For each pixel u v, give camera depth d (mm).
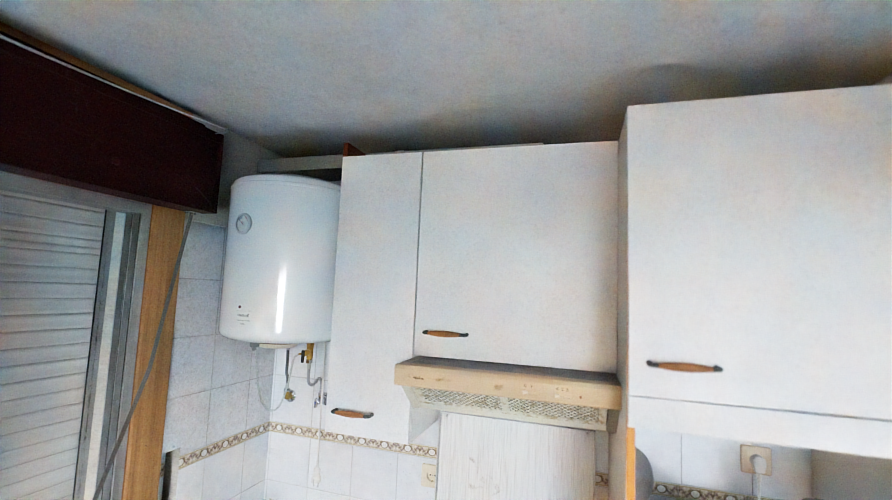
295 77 1214
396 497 1696
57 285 1253
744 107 941
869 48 956
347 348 1439
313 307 1455
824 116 895
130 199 1288
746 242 914
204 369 1564
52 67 1012
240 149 1717
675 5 849
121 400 1276
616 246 1224
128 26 999
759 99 934
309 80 1228
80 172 1078
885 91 868
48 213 1229
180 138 1349
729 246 923
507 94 1261
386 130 1589
